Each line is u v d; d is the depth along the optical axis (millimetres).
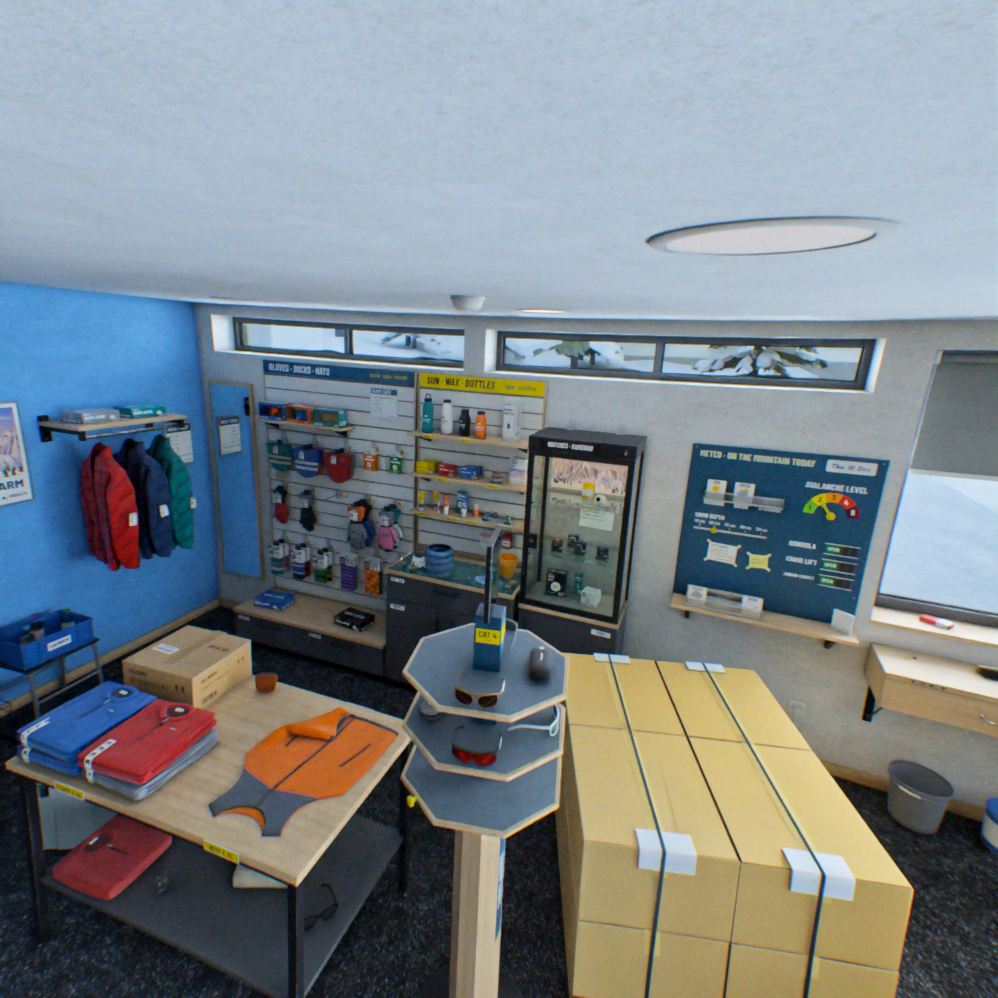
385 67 277
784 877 2030
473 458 3946
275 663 4346
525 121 333
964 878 2969
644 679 3020
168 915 2276
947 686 2937
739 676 3104
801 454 3216
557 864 2836
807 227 602
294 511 4640
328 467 4277
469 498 4025
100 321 3951
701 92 292
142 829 2572
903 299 1589
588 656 3206
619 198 501
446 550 3904
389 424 4137
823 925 2062
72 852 2477
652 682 2999
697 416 3376
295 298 2692
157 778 2142
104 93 341
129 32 267
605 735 2585
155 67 299
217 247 988
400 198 534
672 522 3560
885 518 3155
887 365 3009
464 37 246
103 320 3968
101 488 3708
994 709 2890
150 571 4526
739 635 3563
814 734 3535
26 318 3575
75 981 2348
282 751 2321
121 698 2423
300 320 4492
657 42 246
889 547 3376
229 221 721
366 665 4144
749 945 2109
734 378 3446
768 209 536
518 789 1856
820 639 3403
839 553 3257
